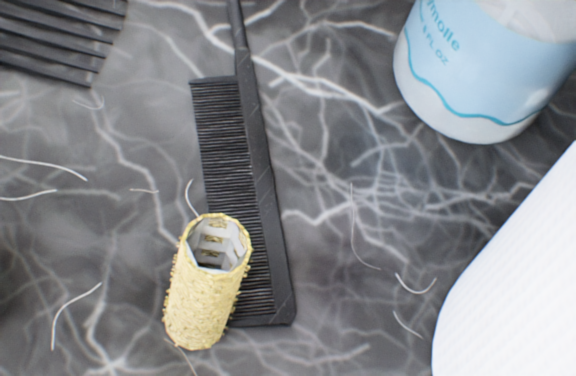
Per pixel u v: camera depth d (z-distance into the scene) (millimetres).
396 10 485
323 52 467
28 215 408
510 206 455
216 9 465
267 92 453
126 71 443
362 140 453
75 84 434
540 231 336
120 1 457
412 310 426
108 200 418
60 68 438
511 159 465
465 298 392
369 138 454
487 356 366
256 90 449
